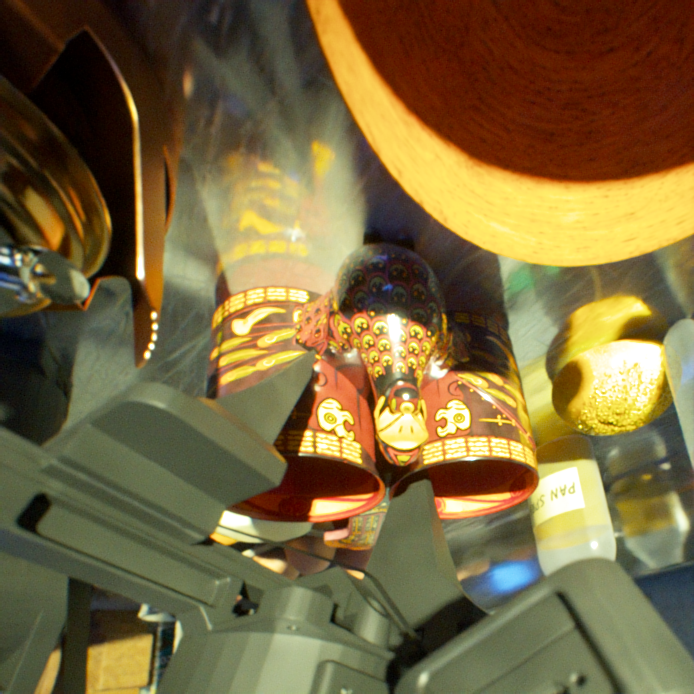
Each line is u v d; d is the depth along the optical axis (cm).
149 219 10.7
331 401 16.8
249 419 11.2
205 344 21.0
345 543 25.6
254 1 10.9
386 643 11.3
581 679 6.4
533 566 49.2
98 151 13.2
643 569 41.7
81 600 9.9
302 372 14.3
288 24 11.4
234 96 12.6
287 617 9.2
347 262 15.6
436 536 18.0
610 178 12.9
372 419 18.5
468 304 20.9
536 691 6.4
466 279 19.6
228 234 16.2
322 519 21.5
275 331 16.7
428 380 18.4
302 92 12.7
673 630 43.3
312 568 39.0
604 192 13.0
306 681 9.6
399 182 10.2
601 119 12.5
